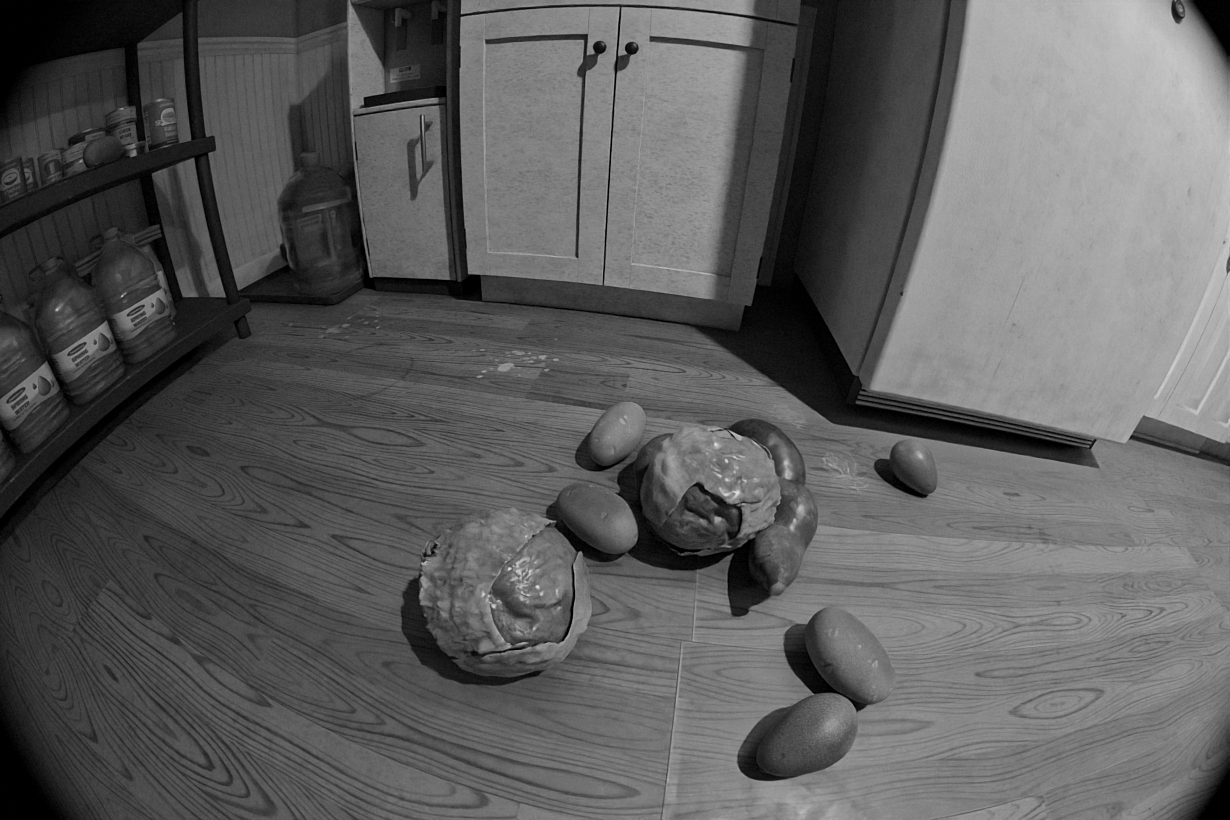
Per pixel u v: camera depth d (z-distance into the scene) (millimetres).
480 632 319
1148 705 272
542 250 967
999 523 576
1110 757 241
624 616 453
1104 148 361
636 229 910
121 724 216
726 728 356
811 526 494
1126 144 341
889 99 595
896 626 442
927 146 489
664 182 842
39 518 356
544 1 640
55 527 359
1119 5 218
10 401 300
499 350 900
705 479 436
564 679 390
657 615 457
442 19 779
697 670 406
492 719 348
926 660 402
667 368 884
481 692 368
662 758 331
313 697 326
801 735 299
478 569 336
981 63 367
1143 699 282
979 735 317
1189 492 636
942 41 406
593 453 608
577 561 384
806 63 959
